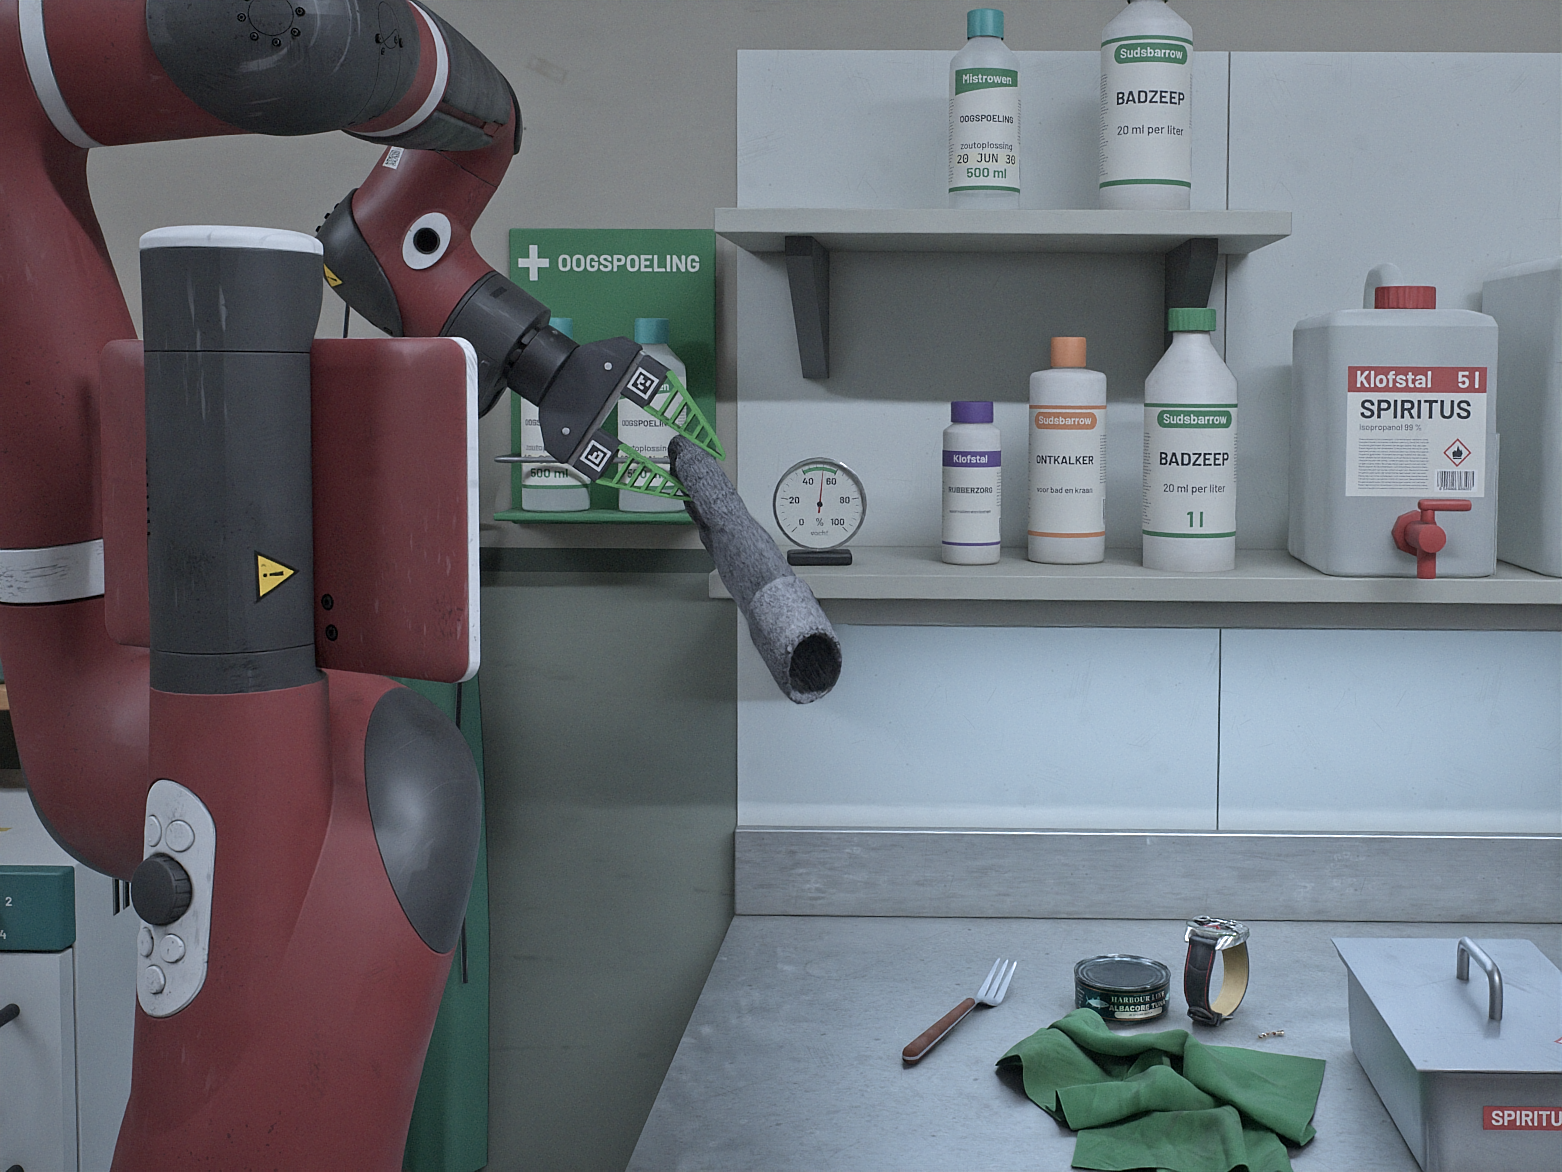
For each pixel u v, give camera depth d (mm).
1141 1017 1427
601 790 1726
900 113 1681
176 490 775
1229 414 1495
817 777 1720
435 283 1266
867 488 1703
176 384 772
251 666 783
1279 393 1692
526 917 1735
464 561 775
